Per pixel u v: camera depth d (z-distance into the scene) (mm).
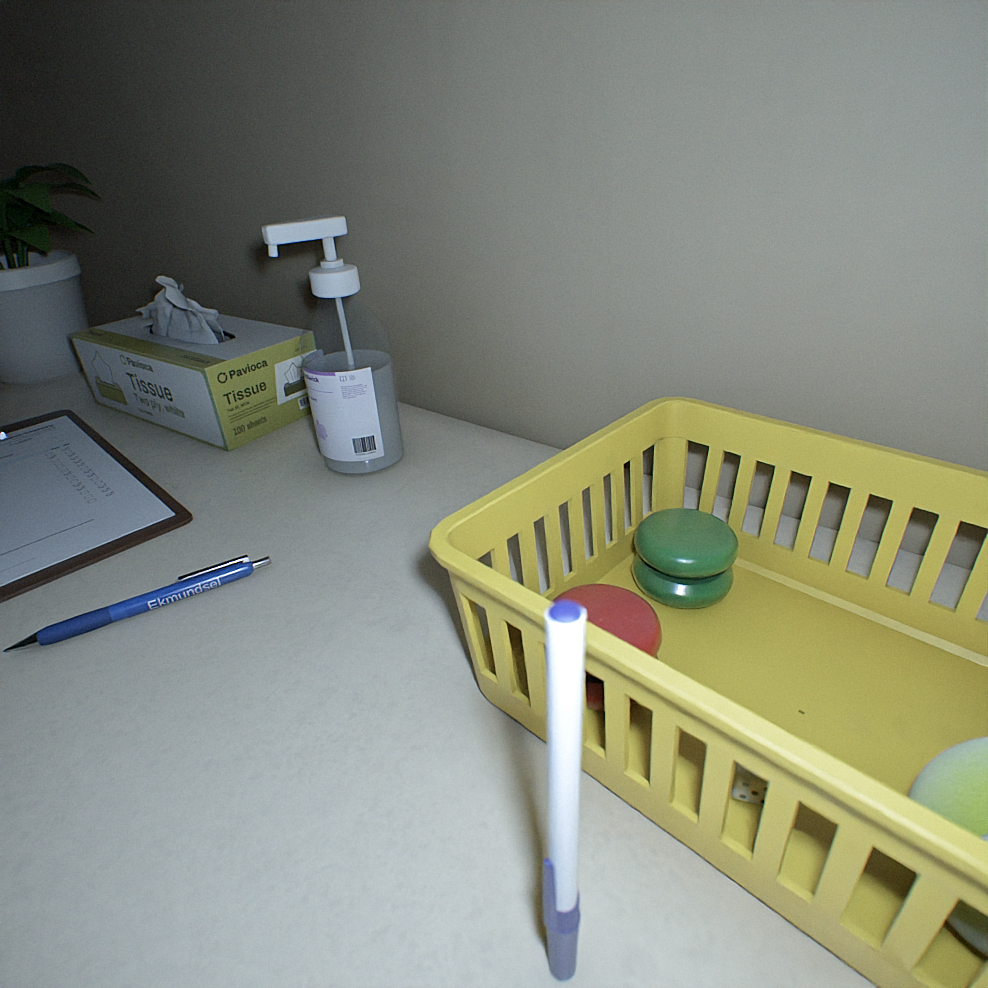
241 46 570
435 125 475
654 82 367
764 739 167
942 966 195
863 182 325
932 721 271
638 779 234
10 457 549
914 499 296
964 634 300
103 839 247
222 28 576
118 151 786
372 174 536
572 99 401
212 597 374
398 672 315
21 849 246
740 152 354
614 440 336
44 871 238
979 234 305
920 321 335
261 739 284
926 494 292
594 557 352
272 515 451
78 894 230
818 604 338
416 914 218
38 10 765
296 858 237
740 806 242
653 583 338
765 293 378
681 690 183
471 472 491
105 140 795
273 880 230
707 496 373
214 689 312
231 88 603
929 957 197
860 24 300
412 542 413
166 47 639
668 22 350
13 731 296
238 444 553
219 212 703
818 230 347
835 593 337
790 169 343
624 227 415
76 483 500
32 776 274
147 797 262
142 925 219
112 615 354
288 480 496
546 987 198
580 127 406
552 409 520
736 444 350
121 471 514
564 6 381
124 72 705
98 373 628
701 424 361
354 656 326
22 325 694
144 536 430
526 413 540
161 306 591
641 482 368
